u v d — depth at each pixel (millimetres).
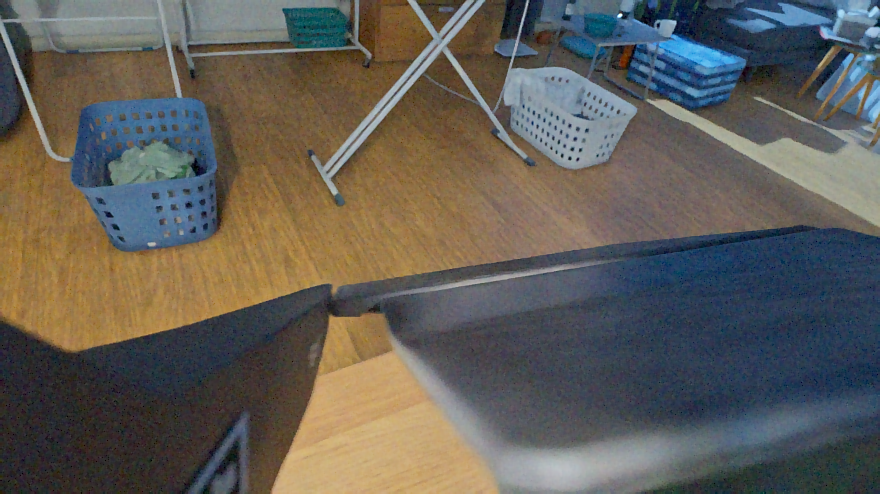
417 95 2895
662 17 3598
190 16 2962
